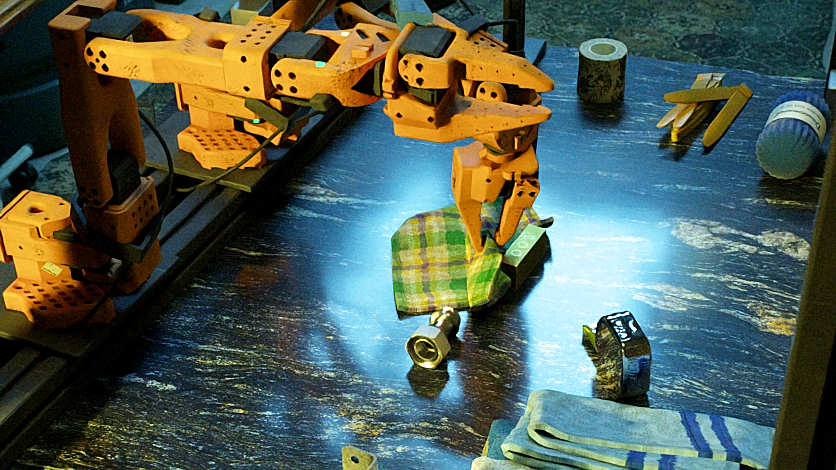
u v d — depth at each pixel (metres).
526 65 0.780
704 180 1.222
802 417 0.509
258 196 1.191
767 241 1.142
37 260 1.003
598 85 1.331
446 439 0.955
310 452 0.947
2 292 1.035
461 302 1.077
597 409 0.941
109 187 0.930
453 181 1.054
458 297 1.082
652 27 3.240
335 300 1.090
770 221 1.166
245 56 0.819
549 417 0.898
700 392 0.988
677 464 0.858
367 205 1.203
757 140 1.218
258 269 1.128
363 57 0.807
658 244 1.142
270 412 0.983
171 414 0.984
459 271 1.111
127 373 1.023
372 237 1.162
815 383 0.498
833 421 0.517
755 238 1.146
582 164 1.250
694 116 1.294
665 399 0.983
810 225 1.160
